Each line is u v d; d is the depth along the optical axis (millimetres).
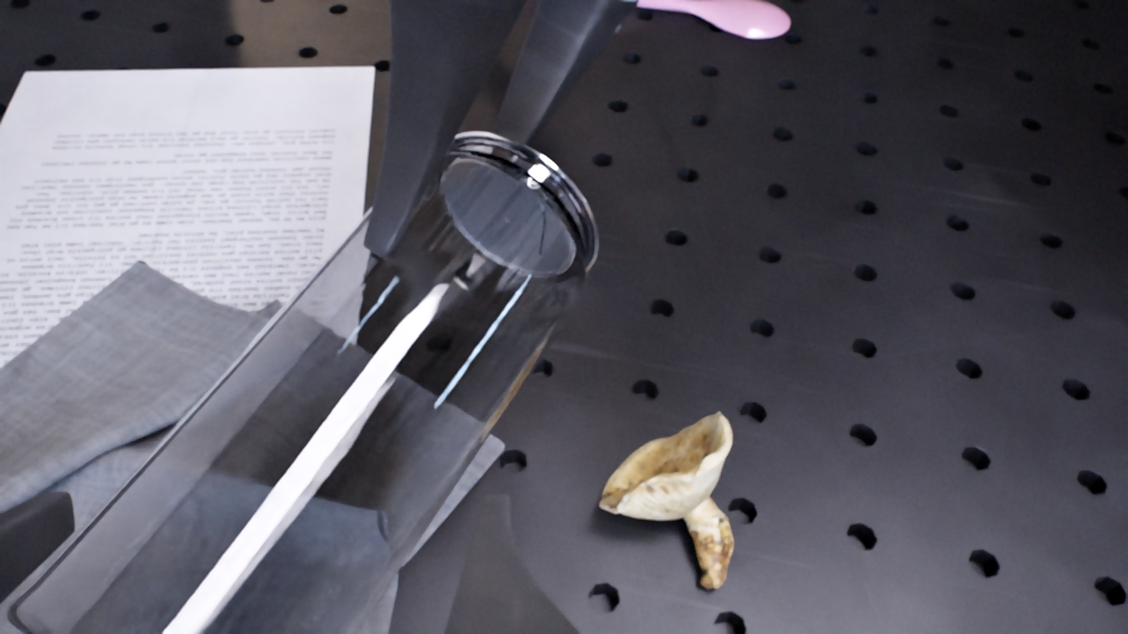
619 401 414
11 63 552
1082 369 437
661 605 355
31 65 552
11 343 420
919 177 520
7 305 434
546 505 380
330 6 605
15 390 403
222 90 544
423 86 196
